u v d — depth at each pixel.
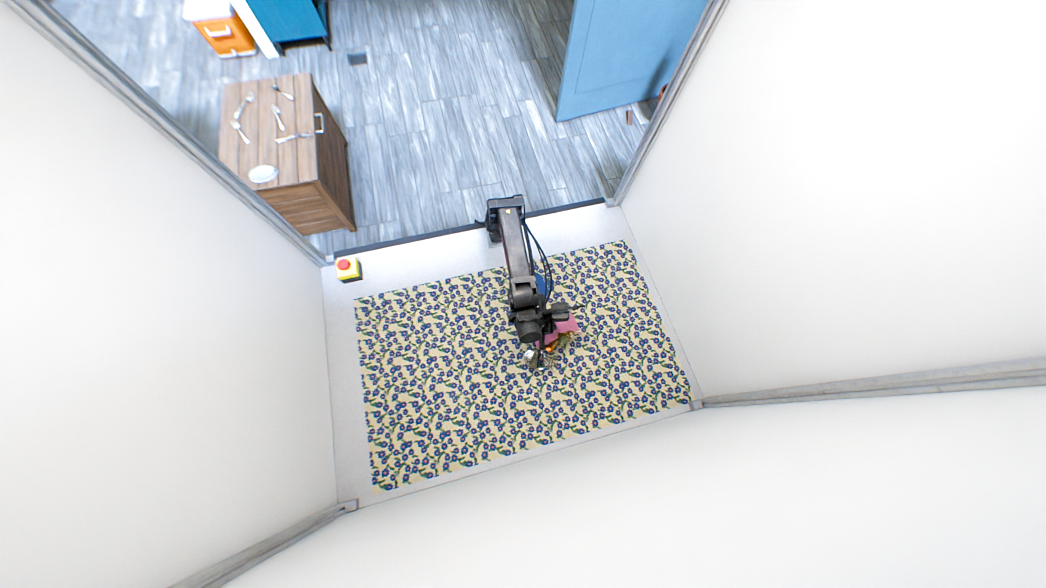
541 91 2.639
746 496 0.308
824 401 0.635
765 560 0.207
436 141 2.428
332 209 1.910
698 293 0.981
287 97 1.859
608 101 2.508
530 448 1.003
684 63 0.793
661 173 1.020
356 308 1.137
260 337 0.778
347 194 2.149
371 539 0.540
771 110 0.645
